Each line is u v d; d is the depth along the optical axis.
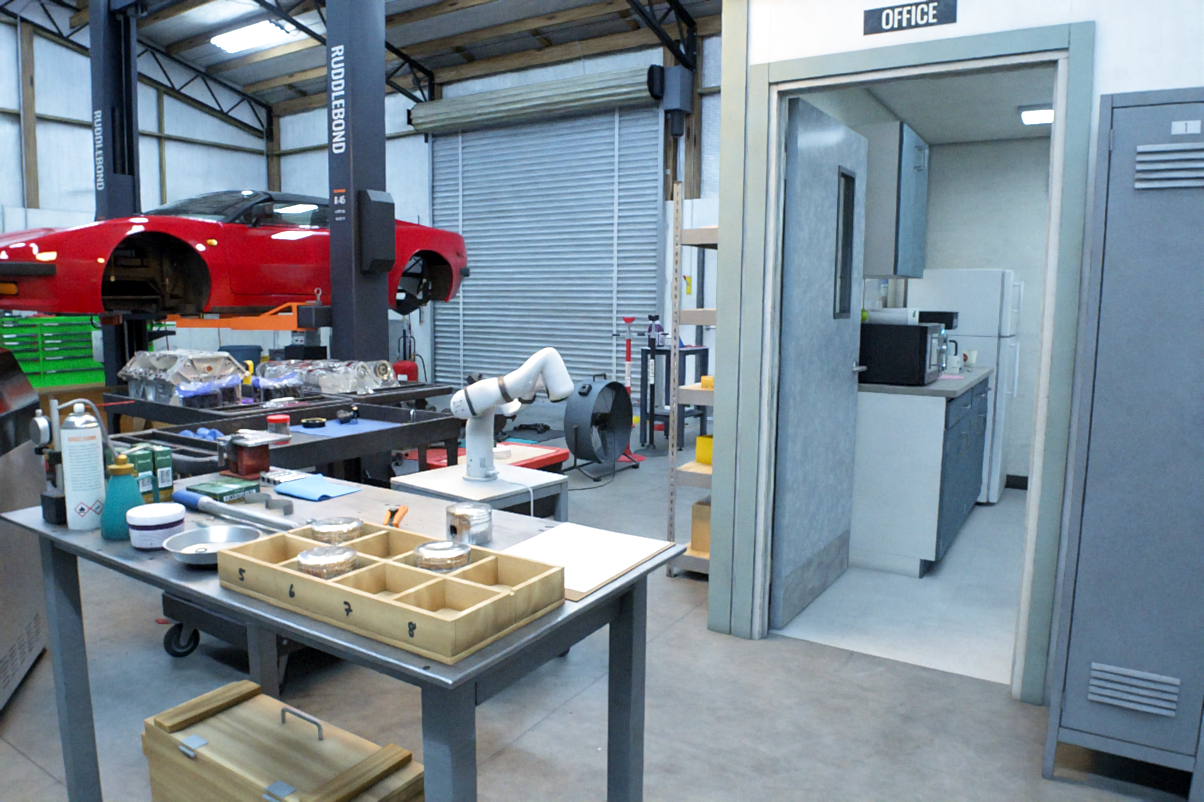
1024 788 2.109
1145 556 1.978
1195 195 1.846
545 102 9.058
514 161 9.808
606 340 9.365
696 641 3.072
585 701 2.601
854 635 3.123
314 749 1.576
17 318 8.841
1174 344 1.902
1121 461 1.988
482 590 1.035
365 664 1.047
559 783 2.148
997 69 2.479
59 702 1.570
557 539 1.402
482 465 2.775
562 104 8.997
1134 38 2.245
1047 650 2.528
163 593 2.825
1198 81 2.174
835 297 3.388
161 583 1.307
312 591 1.044
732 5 2.868
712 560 3.140
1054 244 2.417
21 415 2.608
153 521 1.305
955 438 3.869
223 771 1.512
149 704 2.510
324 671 2.779
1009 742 2.341
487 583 1.147
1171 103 1.854
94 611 3.248
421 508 1.615
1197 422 1.891
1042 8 2.363
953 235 5.663
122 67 6.825
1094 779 2.141
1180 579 1.940
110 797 2.021
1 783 2.053
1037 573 2.524
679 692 2.666
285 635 1.135
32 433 1.527
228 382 3.643
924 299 5.165
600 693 2.656
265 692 1.959
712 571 3.145
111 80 6.756
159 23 10.144
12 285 4.263
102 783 2.080
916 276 4.078
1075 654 2.085
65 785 2.062
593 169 9.212
